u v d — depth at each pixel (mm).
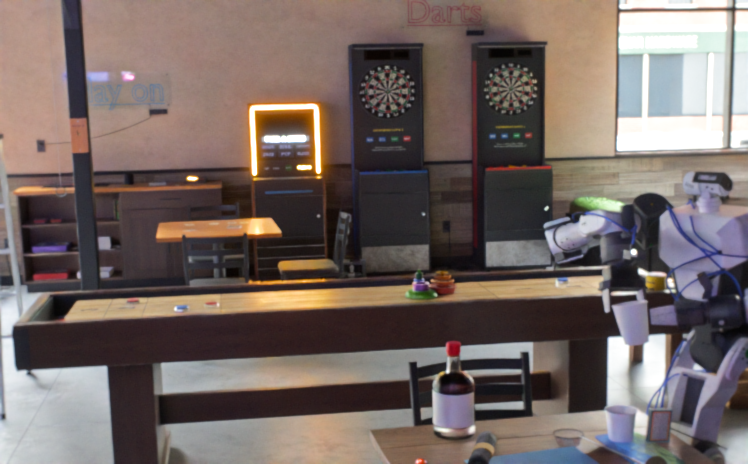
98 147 8665
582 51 9133
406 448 2538
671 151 9418
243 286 4550
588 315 4151
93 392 5501
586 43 9126
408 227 8700
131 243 8407
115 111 8637
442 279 4430
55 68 8511
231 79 8732
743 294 2687
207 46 8659
